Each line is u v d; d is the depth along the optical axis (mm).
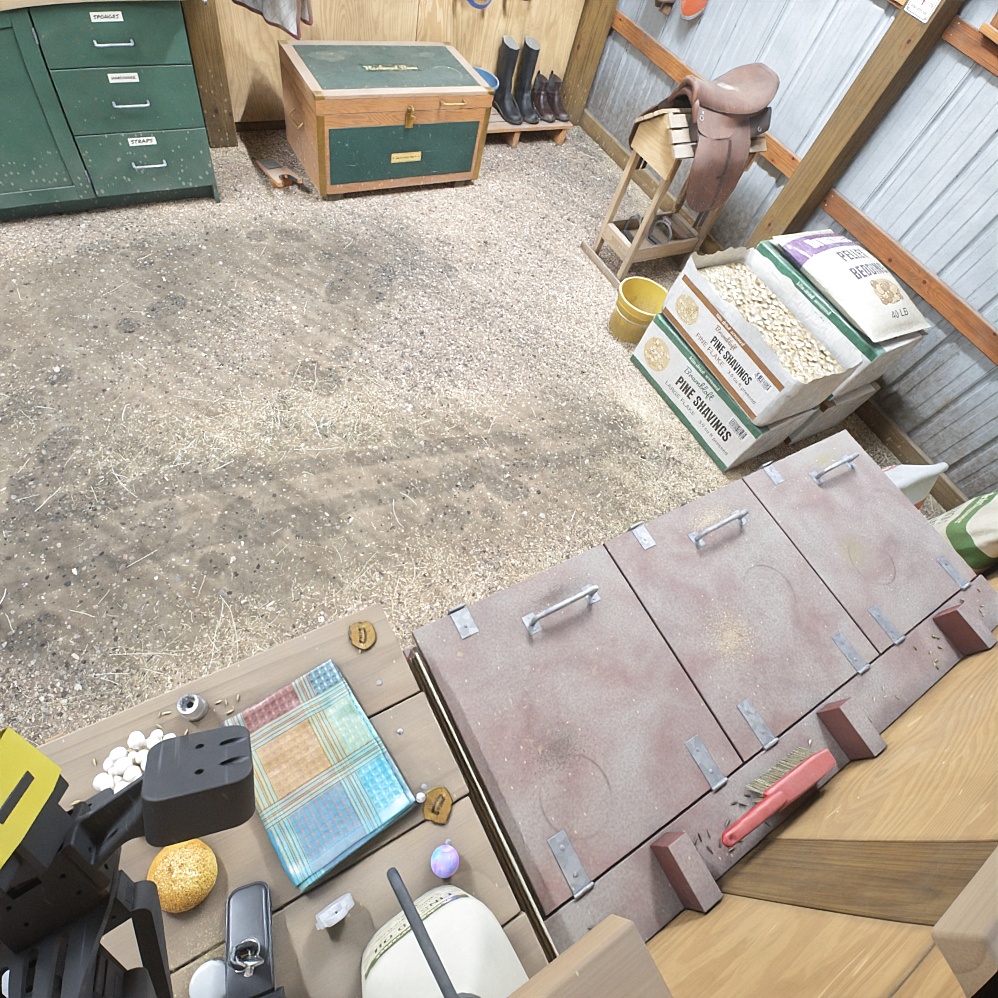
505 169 3314
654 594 1127
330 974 639
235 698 768
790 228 2692
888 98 2204
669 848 832
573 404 2426
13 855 220
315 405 2141
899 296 2181
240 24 2562
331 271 2543
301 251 2572
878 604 1234
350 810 717
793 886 739
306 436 2061
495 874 725
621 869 861
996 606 1306
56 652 1530
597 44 3377
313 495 1943
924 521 1402
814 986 539
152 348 2121
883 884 631
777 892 748
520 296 2728
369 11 2770
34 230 2305
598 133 3684
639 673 1034
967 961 229
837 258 2218
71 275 2221
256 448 1991
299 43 2566
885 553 1317
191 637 1624
